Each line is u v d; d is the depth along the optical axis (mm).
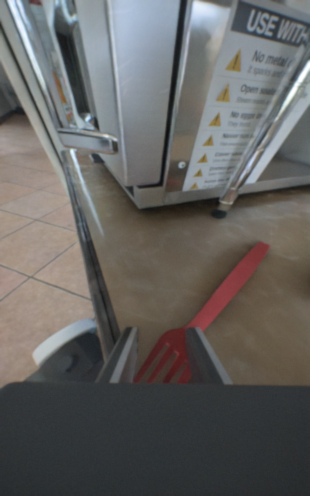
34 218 1245
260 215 248
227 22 99
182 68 111
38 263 926
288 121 175
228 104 140
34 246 1024
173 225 216
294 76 113
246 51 114
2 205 1356
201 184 210
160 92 118
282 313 132
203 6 91
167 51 102
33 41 107
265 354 110
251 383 98
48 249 1011
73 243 1065
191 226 216
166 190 198
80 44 240
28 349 618
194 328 102
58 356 458
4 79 5377
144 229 206
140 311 127
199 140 158
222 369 63
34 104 391
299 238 210
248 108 148
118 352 75
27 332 661
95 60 123
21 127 4082
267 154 206
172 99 127
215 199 280
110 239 188
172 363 103
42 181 1754
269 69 128
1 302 747
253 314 130
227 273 160
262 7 99
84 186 290
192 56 107
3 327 670
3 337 643
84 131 143
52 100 132
